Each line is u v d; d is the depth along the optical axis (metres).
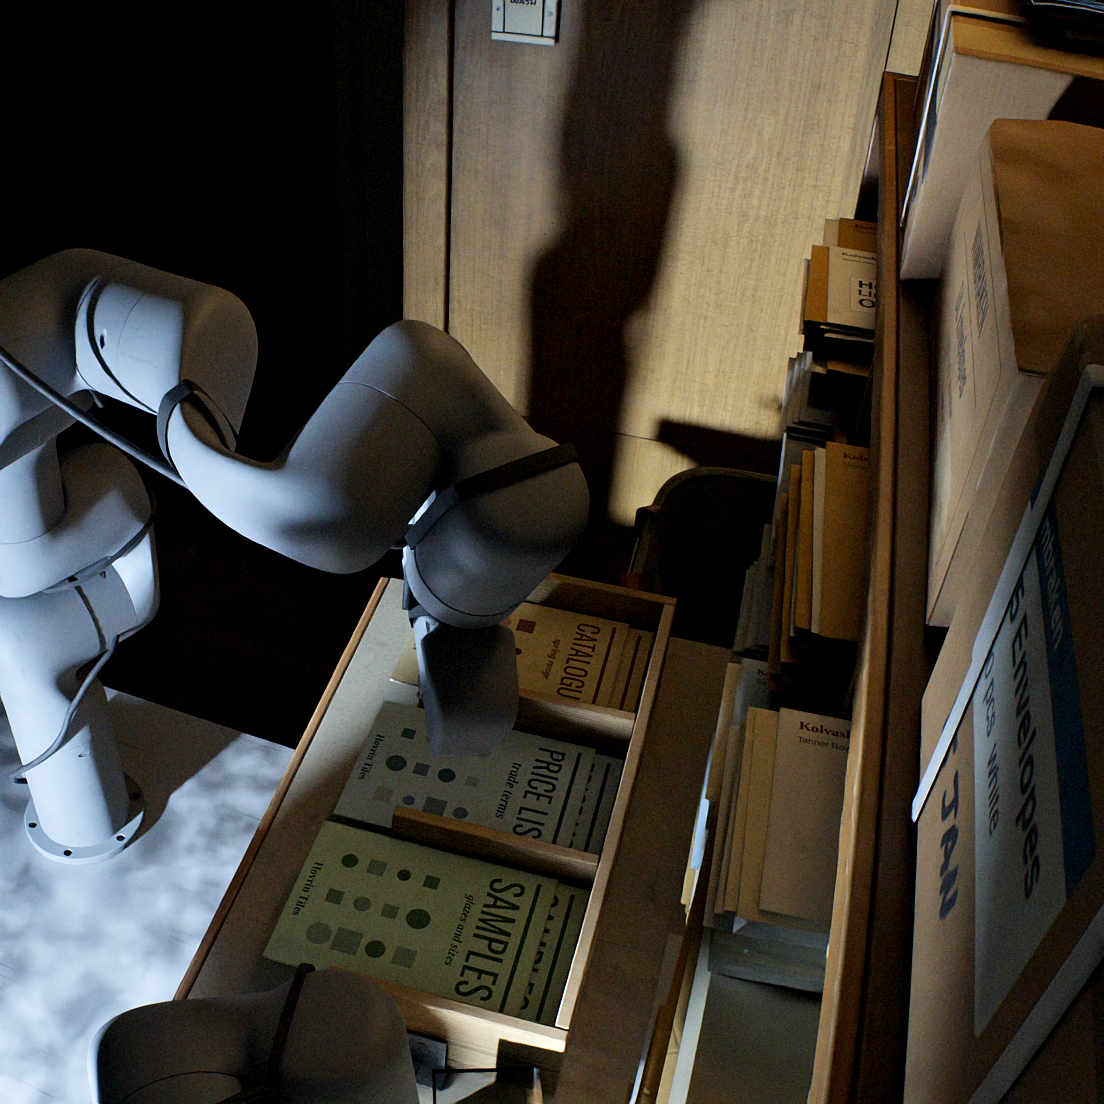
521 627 1.319
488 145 1.678
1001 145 0.515
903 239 0.697
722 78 1.510
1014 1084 0.243
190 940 1.230
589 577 2.104
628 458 1.928
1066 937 0.234
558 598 1.334
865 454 0.688
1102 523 0.263
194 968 1.100
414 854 1.108
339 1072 0.564
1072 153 0.514
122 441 0.760
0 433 0.793
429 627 0.821
